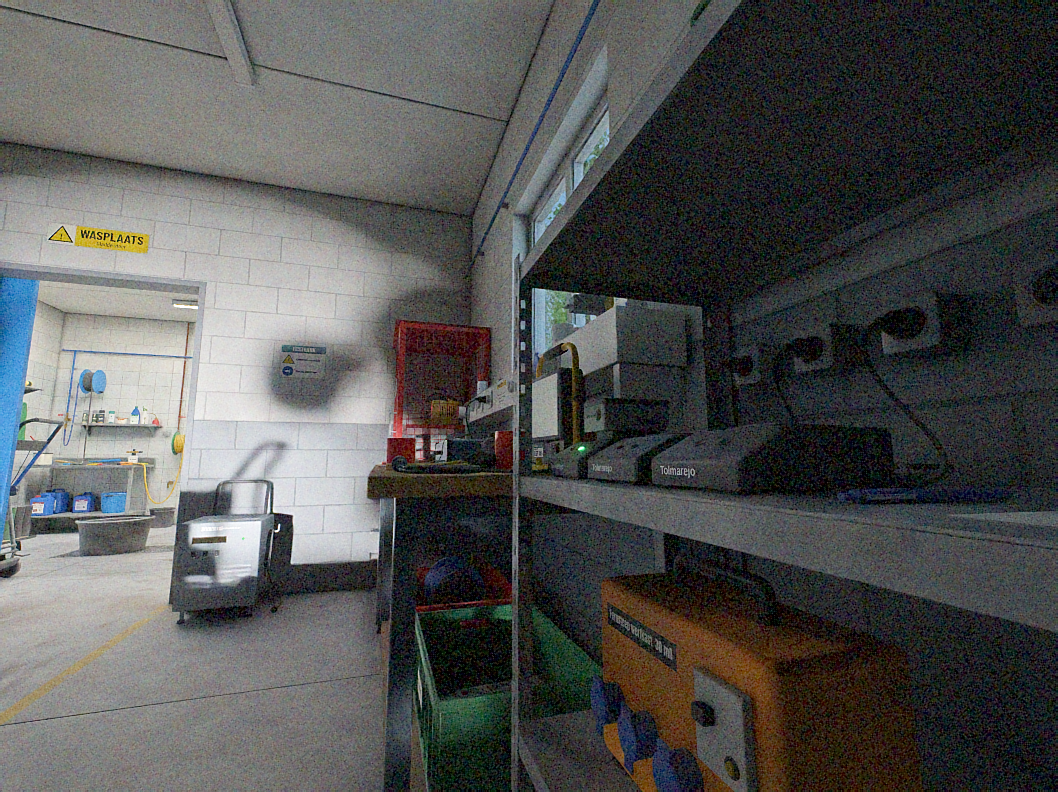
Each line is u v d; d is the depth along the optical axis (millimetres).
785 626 513
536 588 2082
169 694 1901
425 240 3916
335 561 3415
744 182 600
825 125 499
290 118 2903
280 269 3552
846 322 738
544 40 2294
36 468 6329
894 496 306
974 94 459
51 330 6498
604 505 501
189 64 2516
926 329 582
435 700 974
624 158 506
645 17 1373
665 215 680
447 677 1523
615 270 877
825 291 775
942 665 598
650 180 595
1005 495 327
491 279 3230
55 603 3115
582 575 1629
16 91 2713
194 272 3379
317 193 3704
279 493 3362
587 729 760
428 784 1010
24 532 5690
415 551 883
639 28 1404
